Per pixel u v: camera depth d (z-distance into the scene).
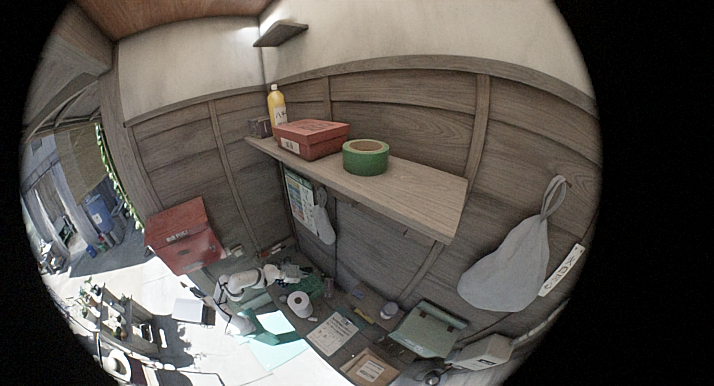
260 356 0.788
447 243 0.162
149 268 1.502
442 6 0.162
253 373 0.598
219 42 0.621
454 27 0.170
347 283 0.884
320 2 0.381
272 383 0.521
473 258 0.264
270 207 1.121
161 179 0.635
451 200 0.218
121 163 0.460
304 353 0.853
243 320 0.651
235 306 1.118
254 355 0.794
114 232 1.660
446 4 0.152
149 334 0.551
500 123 0.177
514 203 0.167
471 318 0.226
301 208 0.991
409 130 0.361
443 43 0.207
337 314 0.781
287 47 0.596
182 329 0.849
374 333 0.611
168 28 0.424
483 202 0.240
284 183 1.077
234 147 0.862
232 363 0.657
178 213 0.662
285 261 0.756
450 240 0.158
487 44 0.133
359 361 0.378
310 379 0.583
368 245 0.619
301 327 0.717
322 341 0.612
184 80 0.585
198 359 0.575
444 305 0.338
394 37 0.285
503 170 0.188
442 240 0.168
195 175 0.754
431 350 0.226
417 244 0.422
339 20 0.370
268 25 0.641
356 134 0.502
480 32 0.131
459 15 0.146
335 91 0.504
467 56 0.179
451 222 0.177
